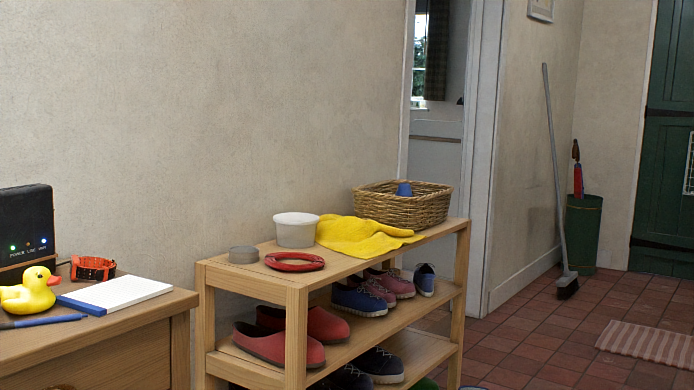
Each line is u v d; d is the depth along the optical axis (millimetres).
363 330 1731
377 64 2142
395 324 1781
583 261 4047
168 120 1438
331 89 1942
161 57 1400
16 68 1140
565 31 3870
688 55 3867
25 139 1170
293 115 1806
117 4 1293
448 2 5902
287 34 1740
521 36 3250
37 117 1183
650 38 3948
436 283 2157
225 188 1616
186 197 1511
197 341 1559
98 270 1101
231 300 1687
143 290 1049
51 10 1180
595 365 2760
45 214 1078
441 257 3630
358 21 2016
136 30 1338
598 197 4116
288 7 1730
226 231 1639
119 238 1368
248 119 1654
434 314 3291
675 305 3570
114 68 1306
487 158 3120
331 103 1951
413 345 2145
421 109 6251
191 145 1504
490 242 3211
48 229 1087
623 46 4036
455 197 3537
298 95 1813
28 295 944
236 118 1617
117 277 1139
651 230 4101
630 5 3985
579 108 4227
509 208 3427
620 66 4059
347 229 1763
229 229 1647
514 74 3235
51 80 1197
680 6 3858
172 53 1424
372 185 2082
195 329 1557
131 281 1092
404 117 2312
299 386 1411
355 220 1761
